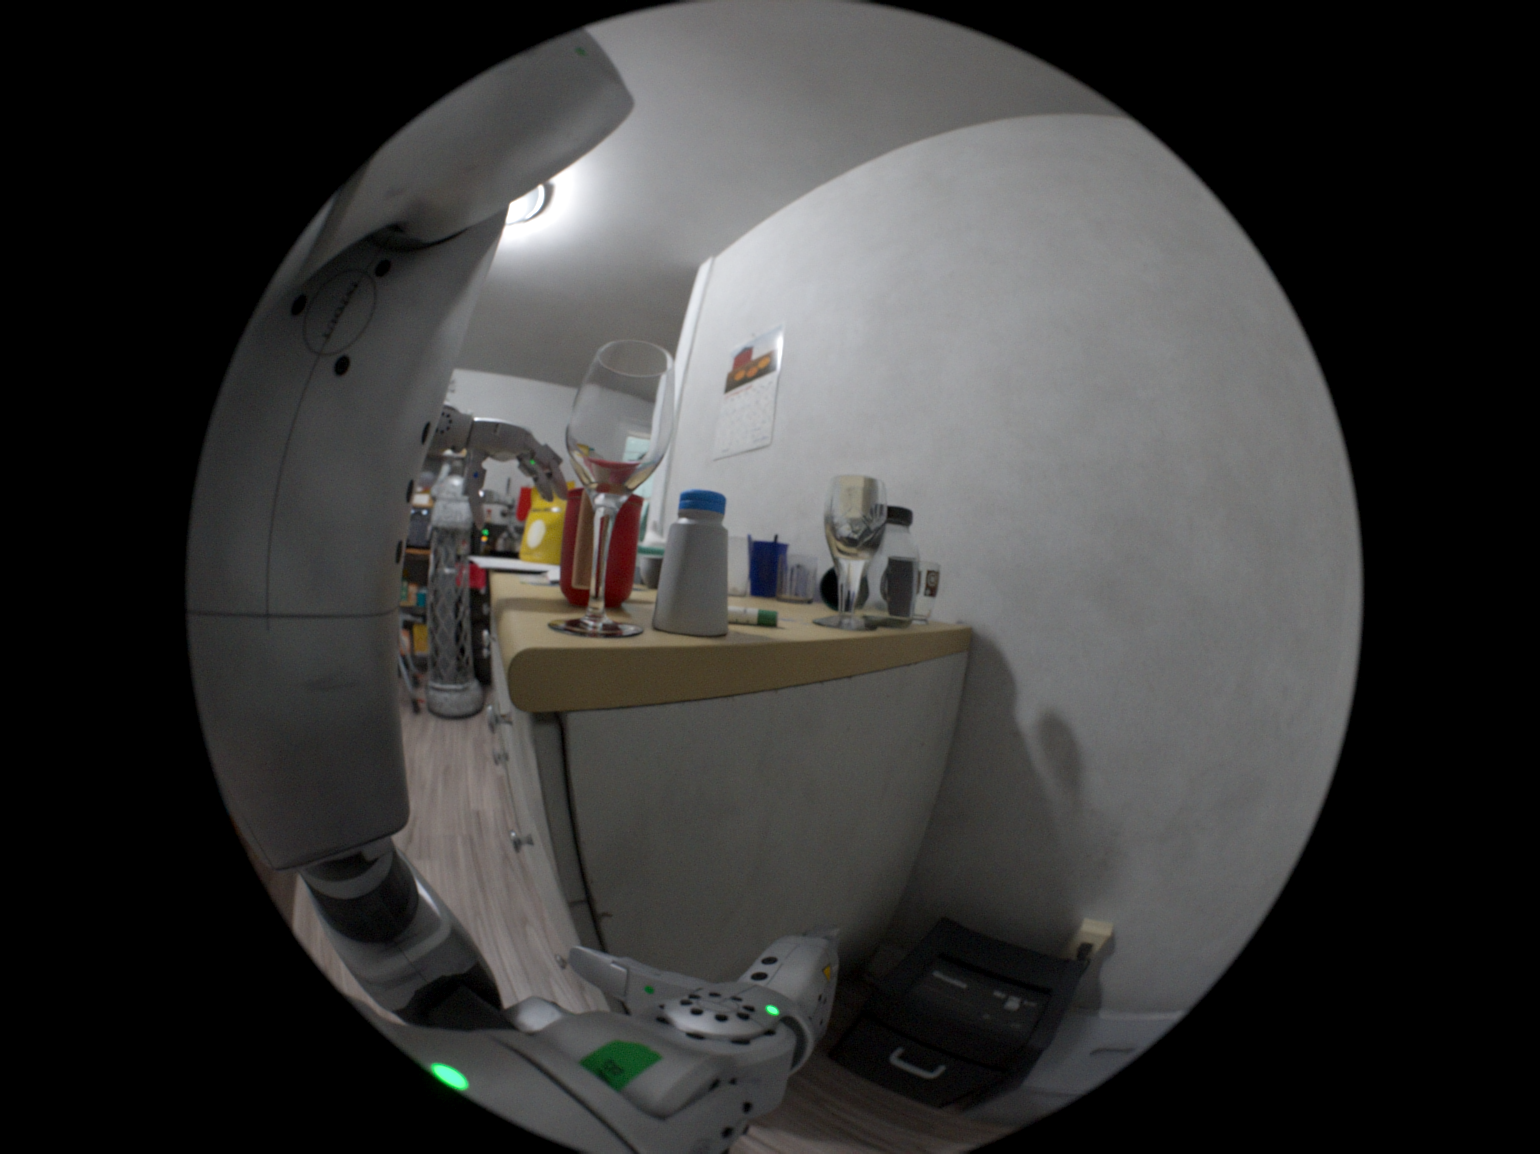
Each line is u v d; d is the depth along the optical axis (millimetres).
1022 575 540
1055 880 401
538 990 388
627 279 1529
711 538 293
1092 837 376
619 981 111
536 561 1049
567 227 1011
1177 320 245
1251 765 163
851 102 425
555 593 458
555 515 1055
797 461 933
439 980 57
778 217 1064
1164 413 323
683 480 1355
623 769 222
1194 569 309
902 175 632
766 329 1056
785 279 1007
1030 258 447
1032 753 496
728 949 298
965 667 593
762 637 315
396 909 69
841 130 573
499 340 1887
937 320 637
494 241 69
